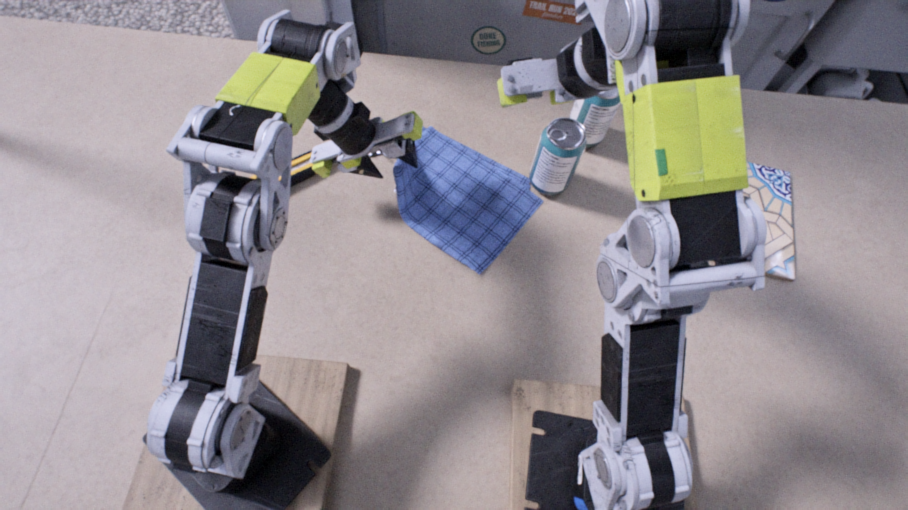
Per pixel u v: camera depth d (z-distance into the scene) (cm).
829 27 133.6
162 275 72.5
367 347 69.2
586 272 76.0
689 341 71.9
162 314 69.9
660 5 33.1
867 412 68.6
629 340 44.3
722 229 35.7
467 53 139.2
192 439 46.1
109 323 69.0
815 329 73.7
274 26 53.1
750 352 71.6
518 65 50.8
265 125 44.1
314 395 64.3
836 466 65.2
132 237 75.0
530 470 60.8
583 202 81.7
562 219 80.1
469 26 131.6
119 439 62.5
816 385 69.9
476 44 128.5
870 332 73.9
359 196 80.1
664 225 34.6
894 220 83.1
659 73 34.6
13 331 67.8
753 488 63.5
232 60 92.0
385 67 93.1
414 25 132.6
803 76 146.0
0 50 90.3
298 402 63.9
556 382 66.7
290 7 94.9
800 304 75.4
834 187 85.6
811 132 90.9
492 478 62.5
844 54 136.5
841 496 63.6
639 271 37.5
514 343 70.5
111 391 65.0
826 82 178.6
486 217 79.0
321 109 60.8
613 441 47.4
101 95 86.8
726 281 35.6
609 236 44.3
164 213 77.0
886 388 70.2
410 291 73.2
